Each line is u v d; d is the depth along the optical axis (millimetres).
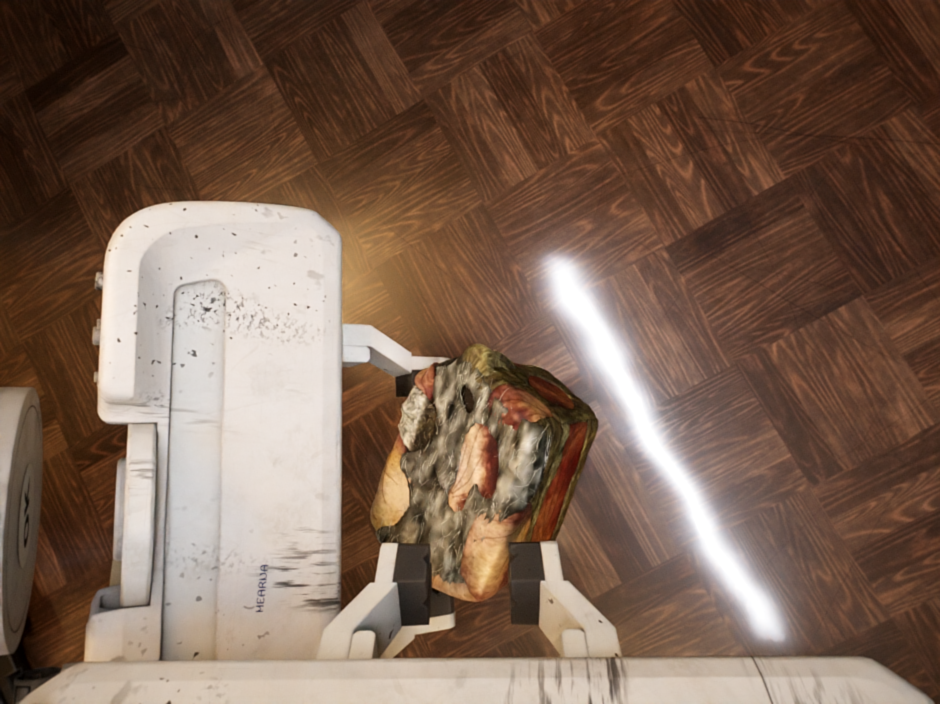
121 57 522
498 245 467
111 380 183
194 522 200
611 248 455
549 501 238
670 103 456
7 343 519
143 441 189
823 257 434
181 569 197
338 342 226
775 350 435
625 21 465
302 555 211
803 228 438
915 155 431
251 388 210
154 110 514
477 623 451
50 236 520
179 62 514
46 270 518
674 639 432
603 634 163
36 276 519
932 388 419
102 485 499
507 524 208
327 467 218
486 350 218
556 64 470
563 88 468
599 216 458
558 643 180
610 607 439
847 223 434
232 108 505
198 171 505
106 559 494
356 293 480
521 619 188
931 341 421
